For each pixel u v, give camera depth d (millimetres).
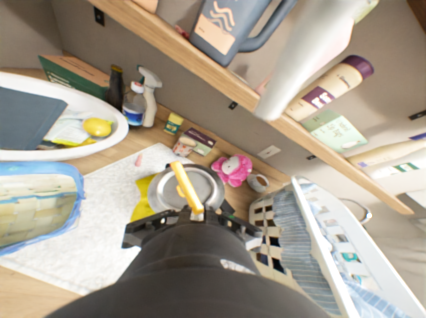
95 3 164
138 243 97
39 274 201
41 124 259
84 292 211
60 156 240
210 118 611
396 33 314
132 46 443
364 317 180
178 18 367
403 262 1178
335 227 474
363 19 307
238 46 253
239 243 71
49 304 191
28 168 119
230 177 564
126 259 260
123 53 465
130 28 177
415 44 321
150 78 400
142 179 373
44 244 222
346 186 811
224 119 600
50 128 275
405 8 285
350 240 424
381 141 535
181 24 375
